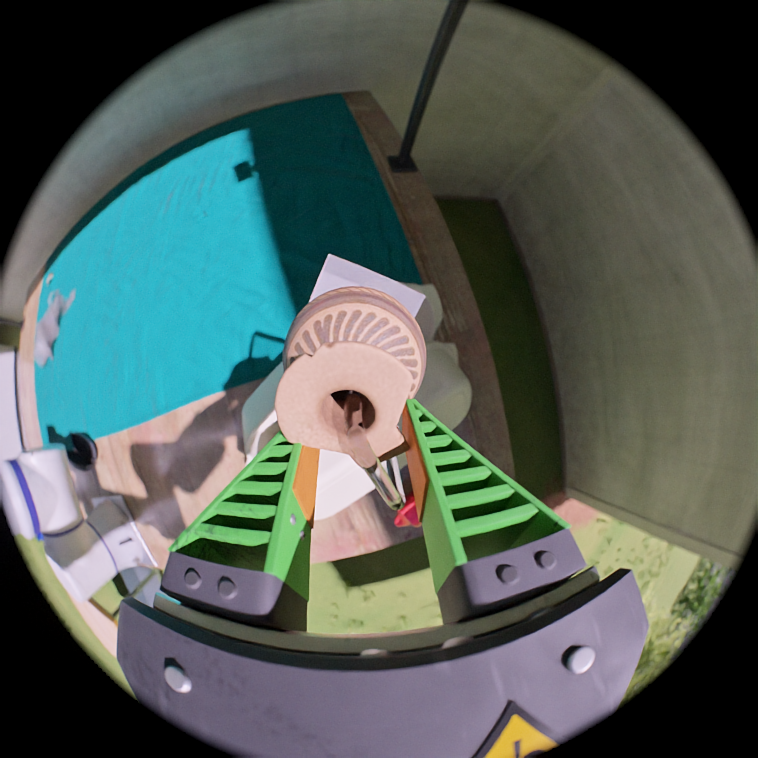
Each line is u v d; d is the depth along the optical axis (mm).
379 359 71
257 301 427
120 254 363
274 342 432
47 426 298
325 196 441
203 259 408
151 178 363
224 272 416
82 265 329
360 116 451
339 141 443
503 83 414
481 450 482
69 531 148
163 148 393
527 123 648
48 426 300
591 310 1050
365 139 453
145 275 384
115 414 372
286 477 67
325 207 442
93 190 290
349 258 449
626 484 930
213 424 416
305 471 78
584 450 1297
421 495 74
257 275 426
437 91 519
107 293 362
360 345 70
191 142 377
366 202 453
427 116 682
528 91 423
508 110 581
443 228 475
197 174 392
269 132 417
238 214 416
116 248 356
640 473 829
